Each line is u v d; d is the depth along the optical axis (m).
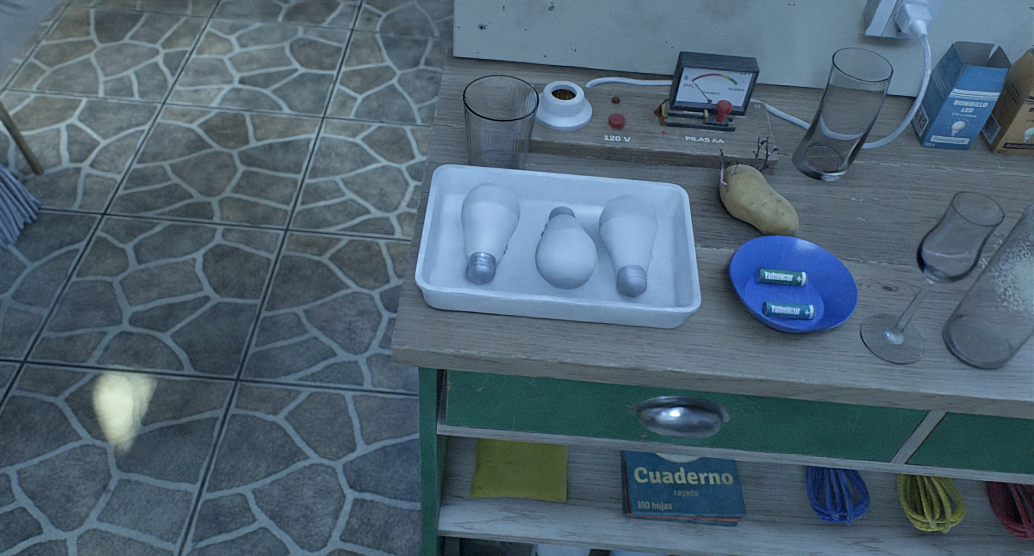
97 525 1.583
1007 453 0.921
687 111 1.028
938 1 0.965
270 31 2.691
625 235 0.842
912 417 0.881
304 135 2.365
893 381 0.804
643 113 1.021
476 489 1.233
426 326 0.812
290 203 2.182
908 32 0.957
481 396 0.899
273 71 2.552
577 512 1.222
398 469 1.699
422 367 0.867
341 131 2.386
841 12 1.031
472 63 1.105
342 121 2.416
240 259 2.044
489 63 1.107
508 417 0.926
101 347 1.849
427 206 0.865
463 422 0.939
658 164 0.993
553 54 1.098
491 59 1.114
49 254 2.017
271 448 1.712
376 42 2.688
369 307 1.971
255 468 1.681
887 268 0.903
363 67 2.595
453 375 0.873
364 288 2.008
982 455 0.927
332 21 2.751
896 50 1.065
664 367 0.798
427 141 2.381
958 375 0.814
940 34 1.045
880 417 0.885
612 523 1.214
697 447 0.950
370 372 1.850
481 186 0.862
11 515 1.586
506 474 1.252
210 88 2.478
